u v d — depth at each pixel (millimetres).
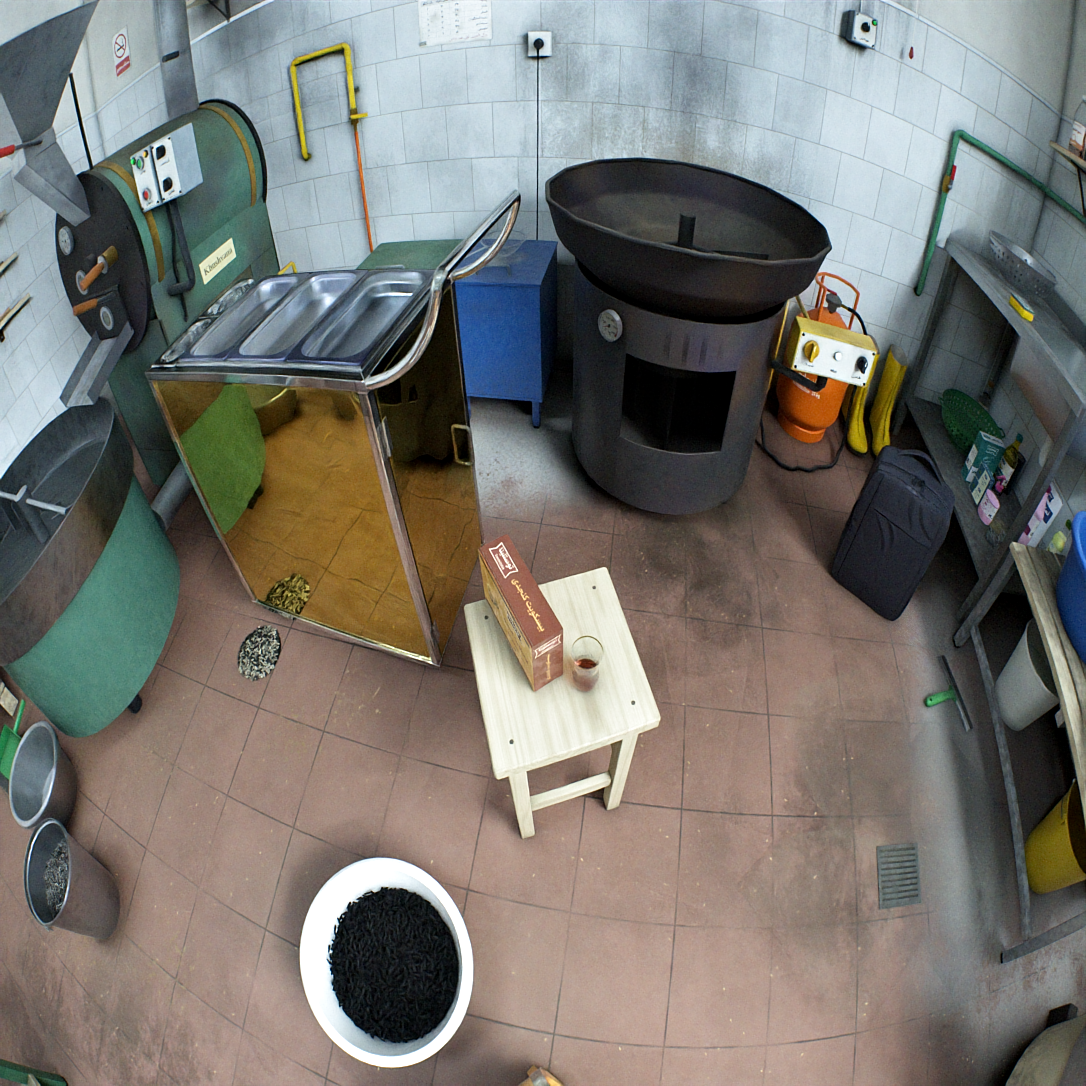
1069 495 1251
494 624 949
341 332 919
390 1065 721
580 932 1011
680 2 1252
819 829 1117
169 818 1069
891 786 1159
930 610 1497
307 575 1195
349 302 936
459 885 1068
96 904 771
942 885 968
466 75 1536
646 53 1406
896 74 1180
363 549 1054
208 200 1269
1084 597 829
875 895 994
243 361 814
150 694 1288
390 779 1213
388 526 980
